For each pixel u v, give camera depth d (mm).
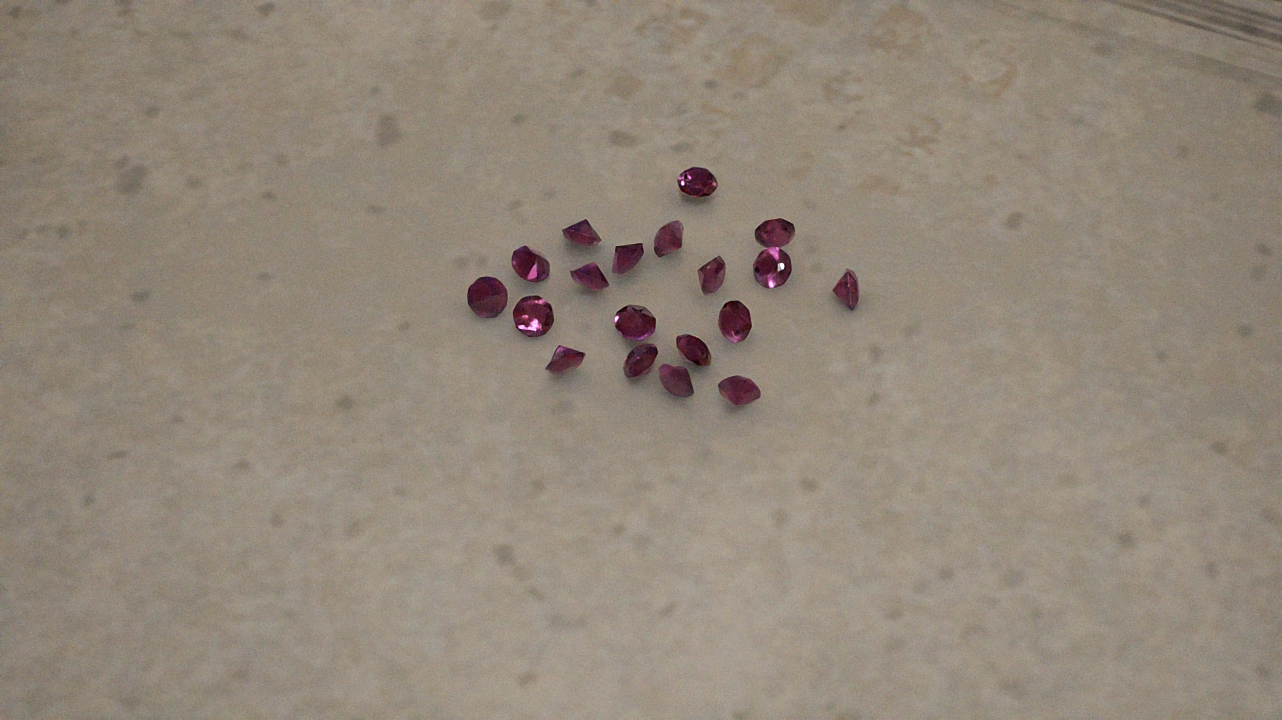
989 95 894
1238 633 750
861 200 864
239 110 900
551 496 789
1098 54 905
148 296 846
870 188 867
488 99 900
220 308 842
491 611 763
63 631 763
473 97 901
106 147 890
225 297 845
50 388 822
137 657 756
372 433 807
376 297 843
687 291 840
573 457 798
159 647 758
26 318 841
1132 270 841
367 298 843
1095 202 860
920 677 744
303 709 743
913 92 896
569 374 820
